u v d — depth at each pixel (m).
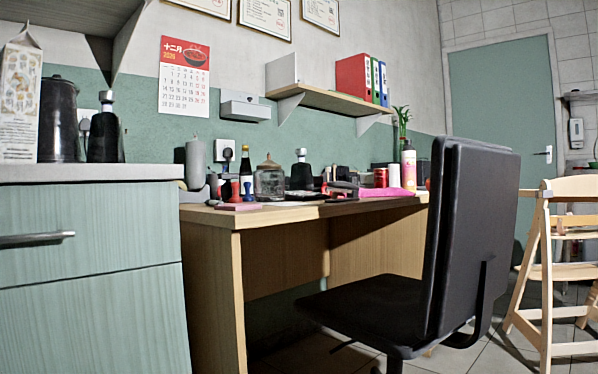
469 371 1.250
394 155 2.369
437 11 3.094
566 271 1.356
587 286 2.053
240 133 1.416
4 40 0.772
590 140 2.250
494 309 1.878
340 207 0.840
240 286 0.658
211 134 1.314
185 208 0.797
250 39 1.442
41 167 0.475
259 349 1.484
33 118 0.501
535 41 2.489
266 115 1.402
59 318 0.504
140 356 0.610
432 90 2.900
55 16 0.801
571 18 2.255
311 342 1.625
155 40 1.126
